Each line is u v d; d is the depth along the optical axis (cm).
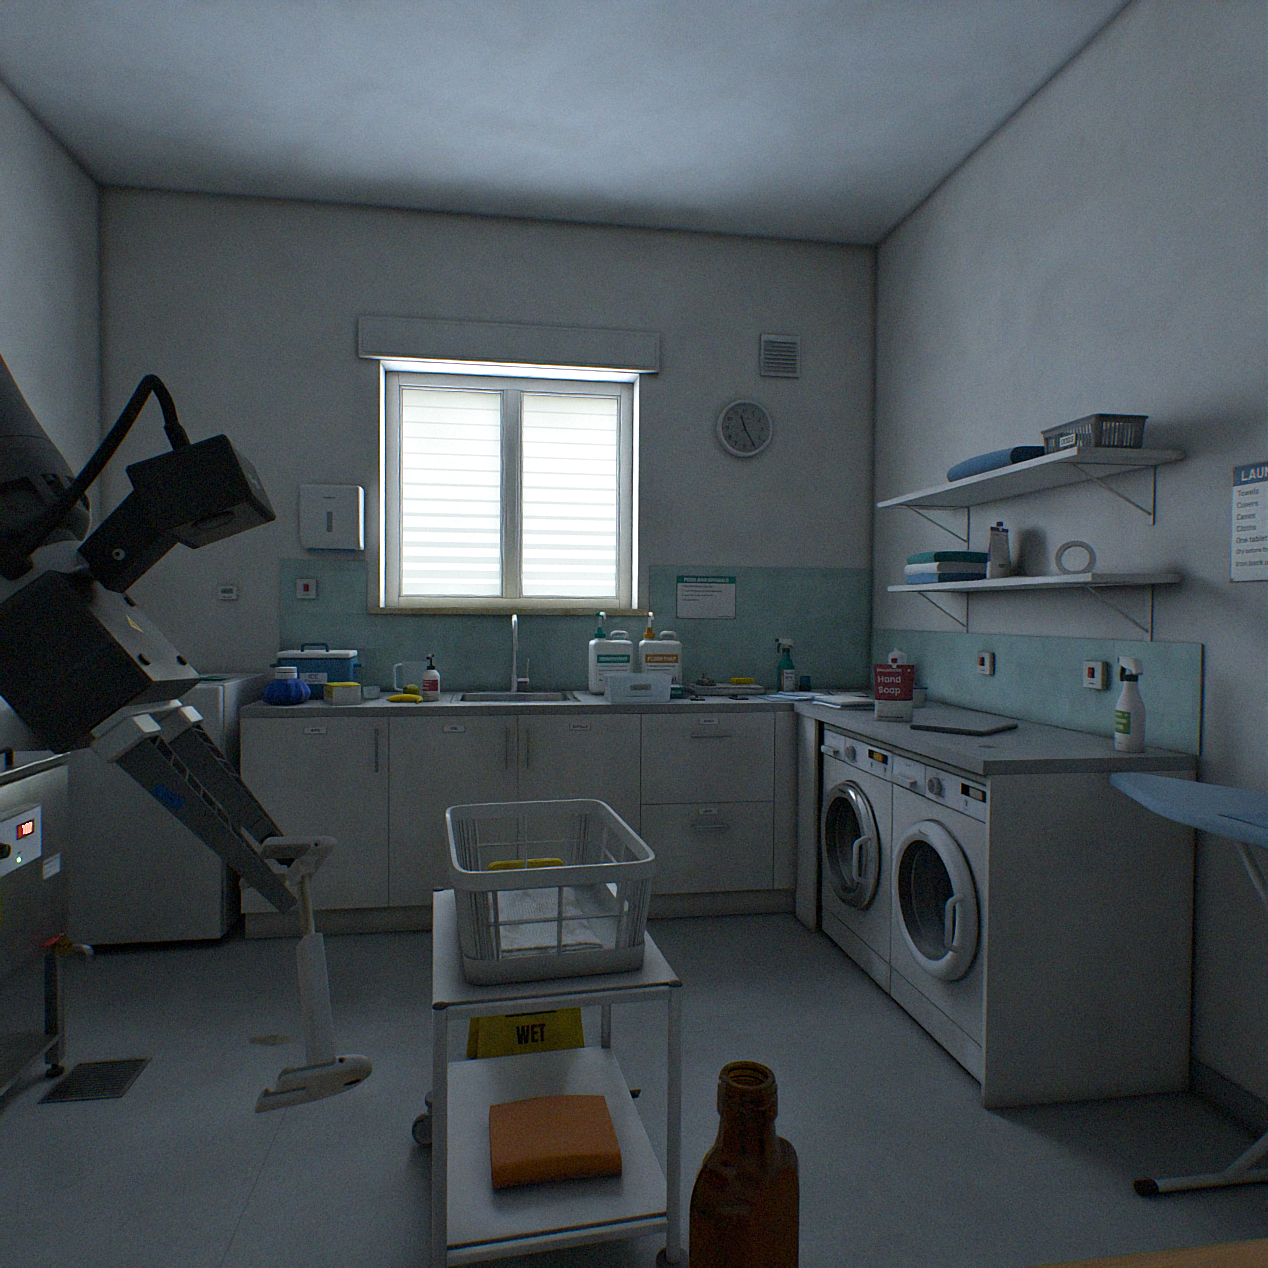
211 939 331.7
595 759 347.6
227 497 39.5
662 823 352.6
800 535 425.1
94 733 37.2
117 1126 212.2
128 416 38.7
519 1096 191.3
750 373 419.1
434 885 338.7
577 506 426.9
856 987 294.2
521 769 343.0
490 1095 191.6
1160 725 243.1
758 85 298.4
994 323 326.1
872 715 316.1
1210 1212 184.4
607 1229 150.8
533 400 422.3
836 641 428.6
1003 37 272.7
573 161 349.5
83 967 306.1
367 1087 230.3
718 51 280.5
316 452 388.2
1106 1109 222.6
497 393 418.9
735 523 419.7
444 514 416.8
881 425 421.7
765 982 297.7
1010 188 316.3
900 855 268.2
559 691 400.2
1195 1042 231.4
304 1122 214.4
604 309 407.1
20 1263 167.6
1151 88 248.2
